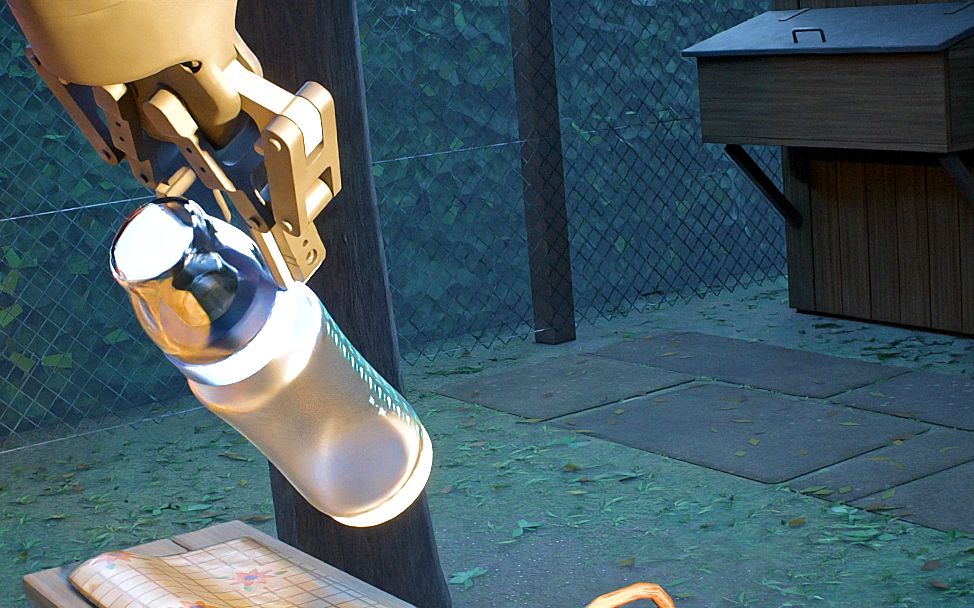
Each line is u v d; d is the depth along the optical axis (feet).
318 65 8.497
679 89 16.916
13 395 14.283
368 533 8.875
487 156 17.028
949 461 11.255
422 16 14.962
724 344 15.718
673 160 18.538
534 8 15.722
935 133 13.388
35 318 14.329
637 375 14.719
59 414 14.614
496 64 16.962
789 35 14.934
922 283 15.286
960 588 8.900
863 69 13.930
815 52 14.195
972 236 14.666
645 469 11.797
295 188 1.736
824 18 15.203
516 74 15.998
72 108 1.925
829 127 14.405
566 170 17.545
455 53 16.647
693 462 11.884
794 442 12.118
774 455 11.831
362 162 8.788
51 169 14.007
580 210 17.836
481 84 16.880
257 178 8.637
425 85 15.078
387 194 14.961
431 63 16.490
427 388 14.942
